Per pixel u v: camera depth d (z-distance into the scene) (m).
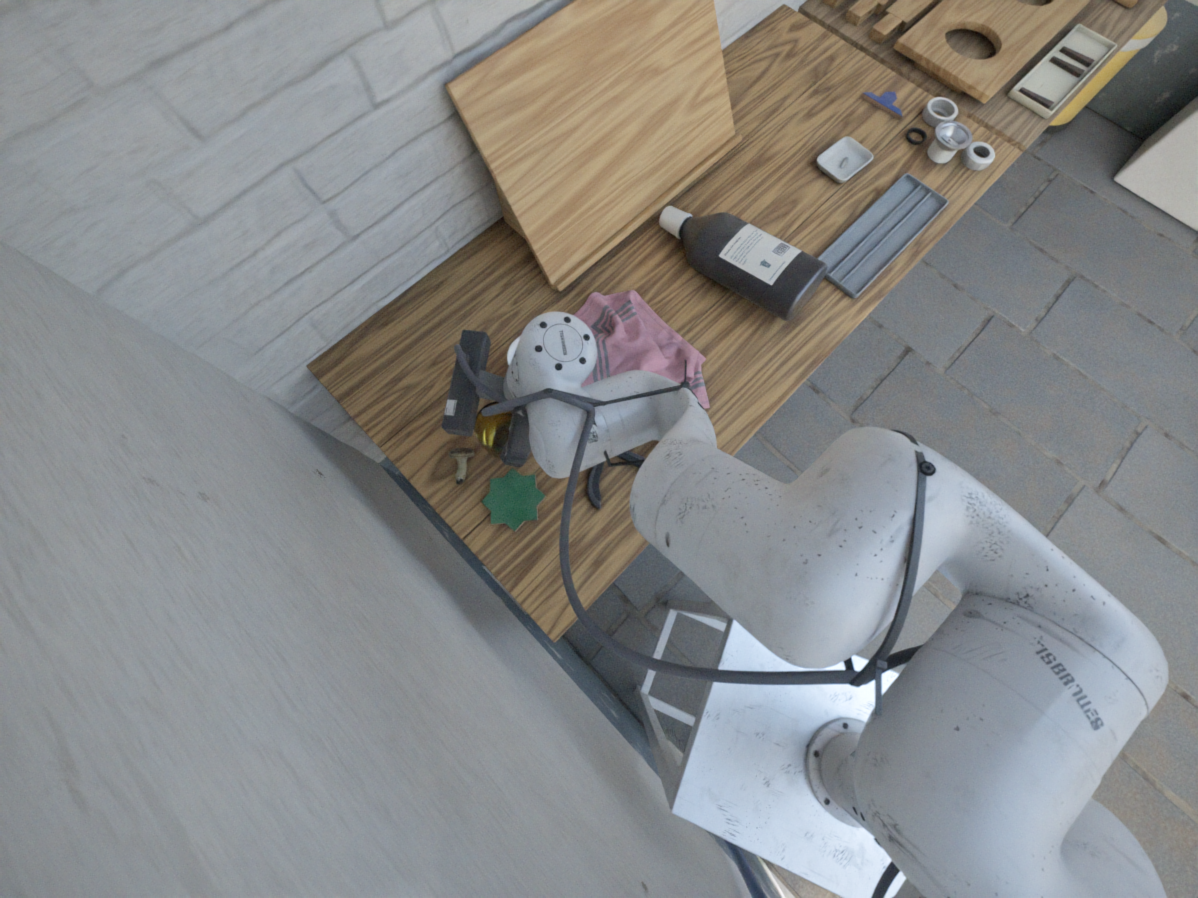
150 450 0.397
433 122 0.723
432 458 0.813
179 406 0.512
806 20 1.145
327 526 0.590
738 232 0.859
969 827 0.215
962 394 1.794
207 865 0.193
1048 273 1.961
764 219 0.969
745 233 0.857
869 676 0.257
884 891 0.376
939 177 1.006
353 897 0.234
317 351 0.858
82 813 0.173
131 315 0.607
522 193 0.790
